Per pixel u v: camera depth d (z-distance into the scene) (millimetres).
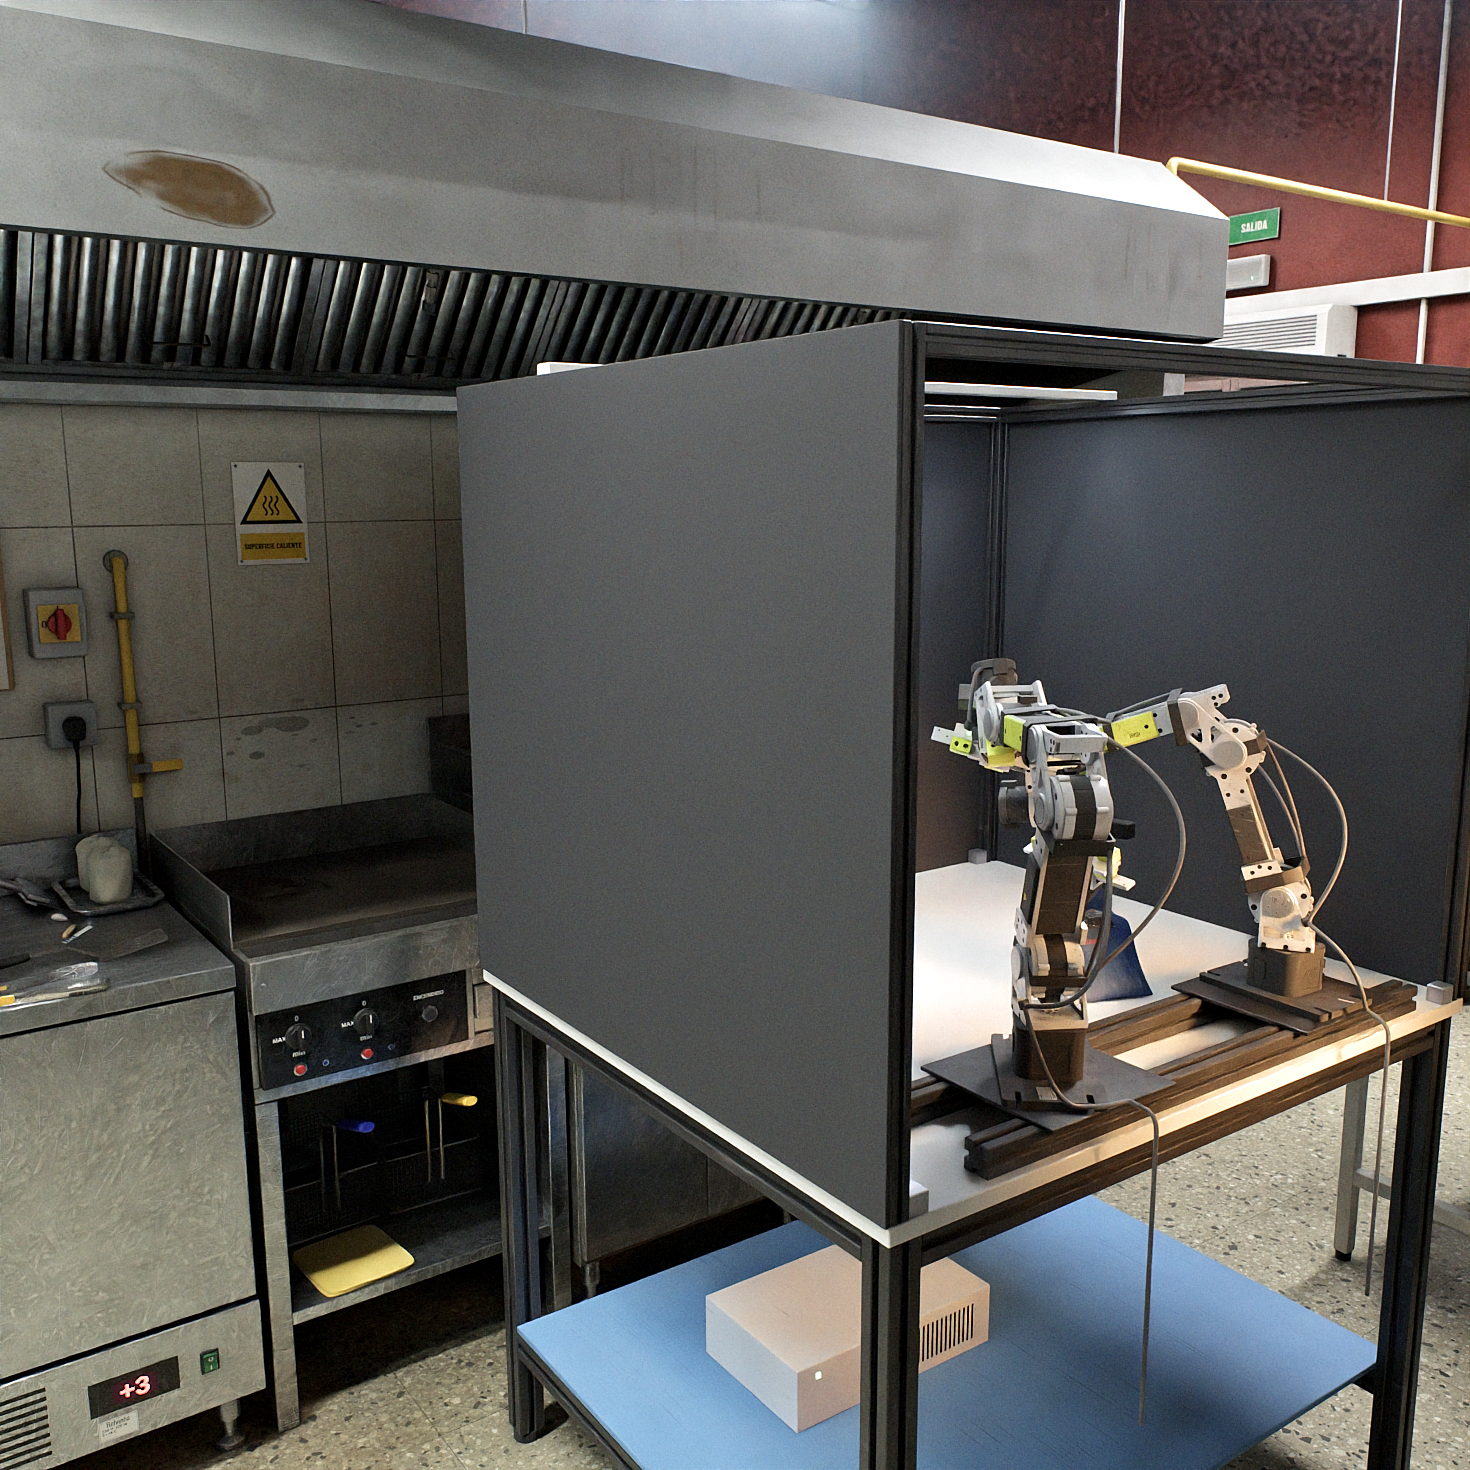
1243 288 5325
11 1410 2165
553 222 2184
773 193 2416
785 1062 1608
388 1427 2494
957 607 2829
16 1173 2121
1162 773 2581
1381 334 4925
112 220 1821
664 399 1667
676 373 1640
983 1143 1598
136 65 1812
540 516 1965
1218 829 2493
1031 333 1419
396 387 2996
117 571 2702
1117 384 3449
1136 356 1524
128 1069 2197
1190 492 2465
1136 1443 2094
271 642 2931
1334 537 2248
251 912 2551
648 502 1723
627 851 1862
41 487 2635
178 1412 2323
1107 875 1607
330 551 2976
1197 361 1584
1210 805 2501
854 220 2526
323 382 2769
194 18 1892
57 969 2251
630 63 2407
